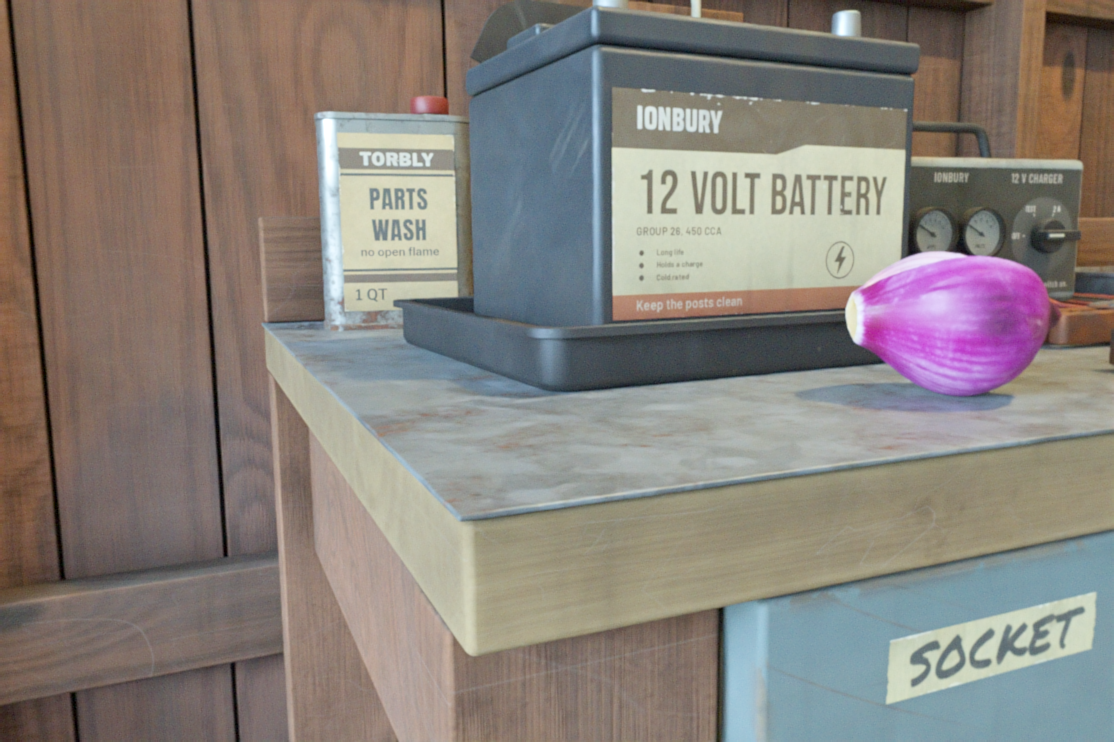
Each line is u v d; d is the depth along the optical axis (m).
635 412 0.349
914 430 0.311
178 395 0.833
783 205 0.469
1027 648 0.318
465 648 0.230
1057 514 0.311
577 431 0.315
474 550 0.225
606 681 0.269
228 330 0.843
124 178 0.793
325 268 0.688
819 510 0.268
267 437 0.870
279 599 0.848
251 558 0.860
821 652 0.280
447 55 0.895
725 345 0.425
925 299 0.350
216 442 0.853
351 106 0.863
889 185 0.500
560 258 0.458
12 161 0.758
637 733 0.276
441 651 0.253
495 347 0.437
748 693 0.279
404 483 0.284
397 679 0.451
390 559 0.448
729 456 0.277
